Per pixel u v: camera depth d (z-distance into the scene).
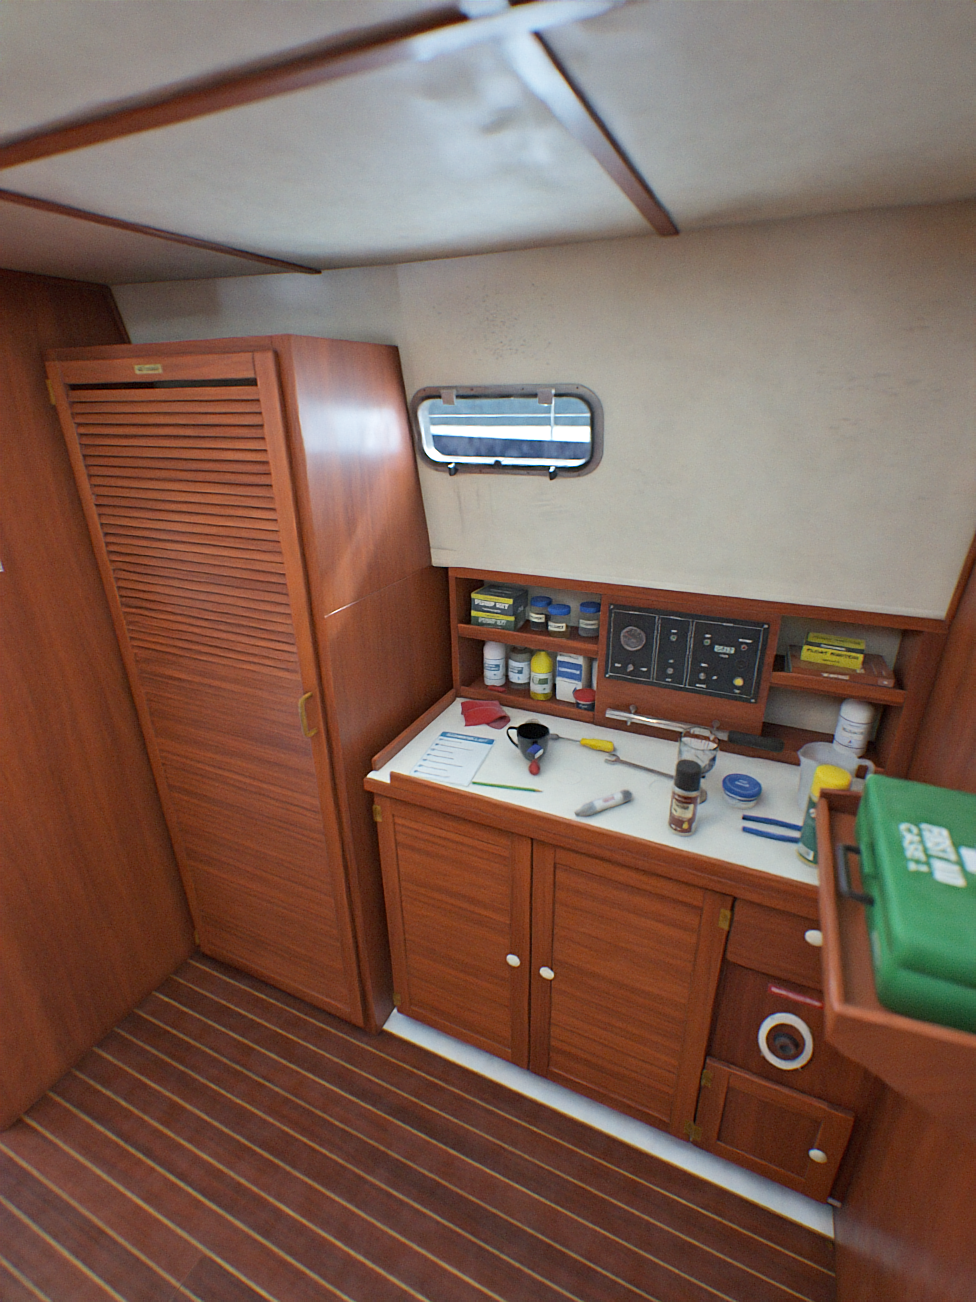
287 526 1.190
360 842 1.509
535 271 1.165
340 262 1.240
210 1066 1.668
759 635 1.350
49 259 1.177
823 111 0.598
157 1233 1.336
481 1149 1.476
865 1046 0.599
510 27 0.441
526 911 1.358
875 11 0.440
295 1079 1.634
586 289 1.145
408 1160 1.457
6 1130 1.528
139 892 1.785
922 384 1.017
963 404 1.009
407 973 1.630
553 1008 1.444
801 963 1.110
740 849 1.170
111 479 1.366
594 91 0.551
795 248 0.991
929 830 0.737
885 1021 0.583
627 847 1.162
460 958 1.522
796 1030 1.188
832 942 0.685
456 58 0.494
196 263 1.230
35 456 1.369
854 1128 1.213
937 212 0.903
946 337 0.973
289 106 0.572
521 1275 1.264
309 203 0.859
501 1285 1.251
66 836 1.562
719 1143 1.364
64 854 1.564
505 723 1.625
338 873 1.517
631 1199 1.381
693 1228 1.332
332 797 1.425
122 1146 1.492
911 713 1.280
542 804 1.306
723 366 1.121
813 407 1.097
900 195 0.861
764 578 1.298
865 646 1.434
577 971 1.362
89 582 1.520
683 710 1.491
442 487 1.505
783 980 1.160
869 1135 1.186
